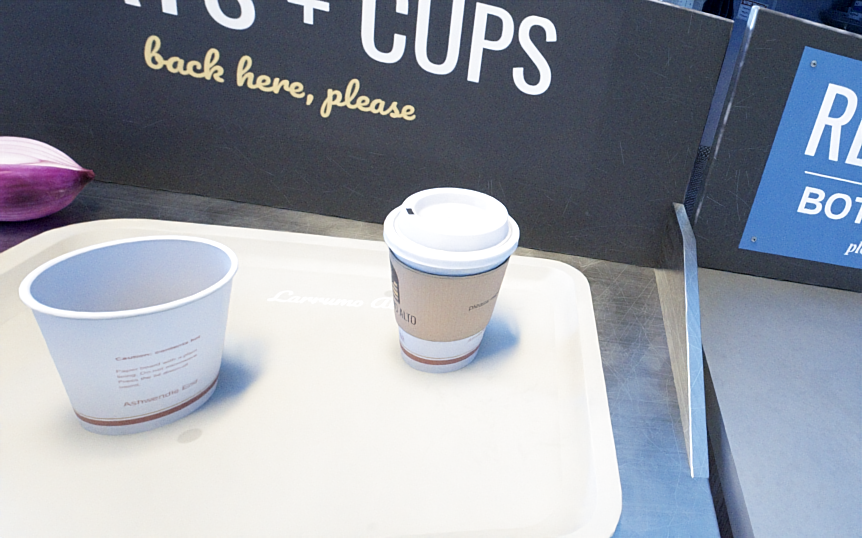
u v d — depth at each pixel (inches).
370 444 13.43
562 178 23.15
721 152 23.00
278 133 20.94
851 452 16.55
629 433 16.03
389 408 14.51
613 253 24.89
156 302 13.57
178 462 12.04
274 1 19.19
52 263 11.71
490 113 21.69
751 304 23.22
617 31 21.12
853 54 22.10
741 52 21.79
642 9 20.95
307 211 22.28
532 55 21.05
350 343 16.25
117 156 20.55
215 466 12.12
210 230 18.38
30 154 18.13
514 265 21.30
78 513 10.87
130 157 20.62
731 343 20.22
